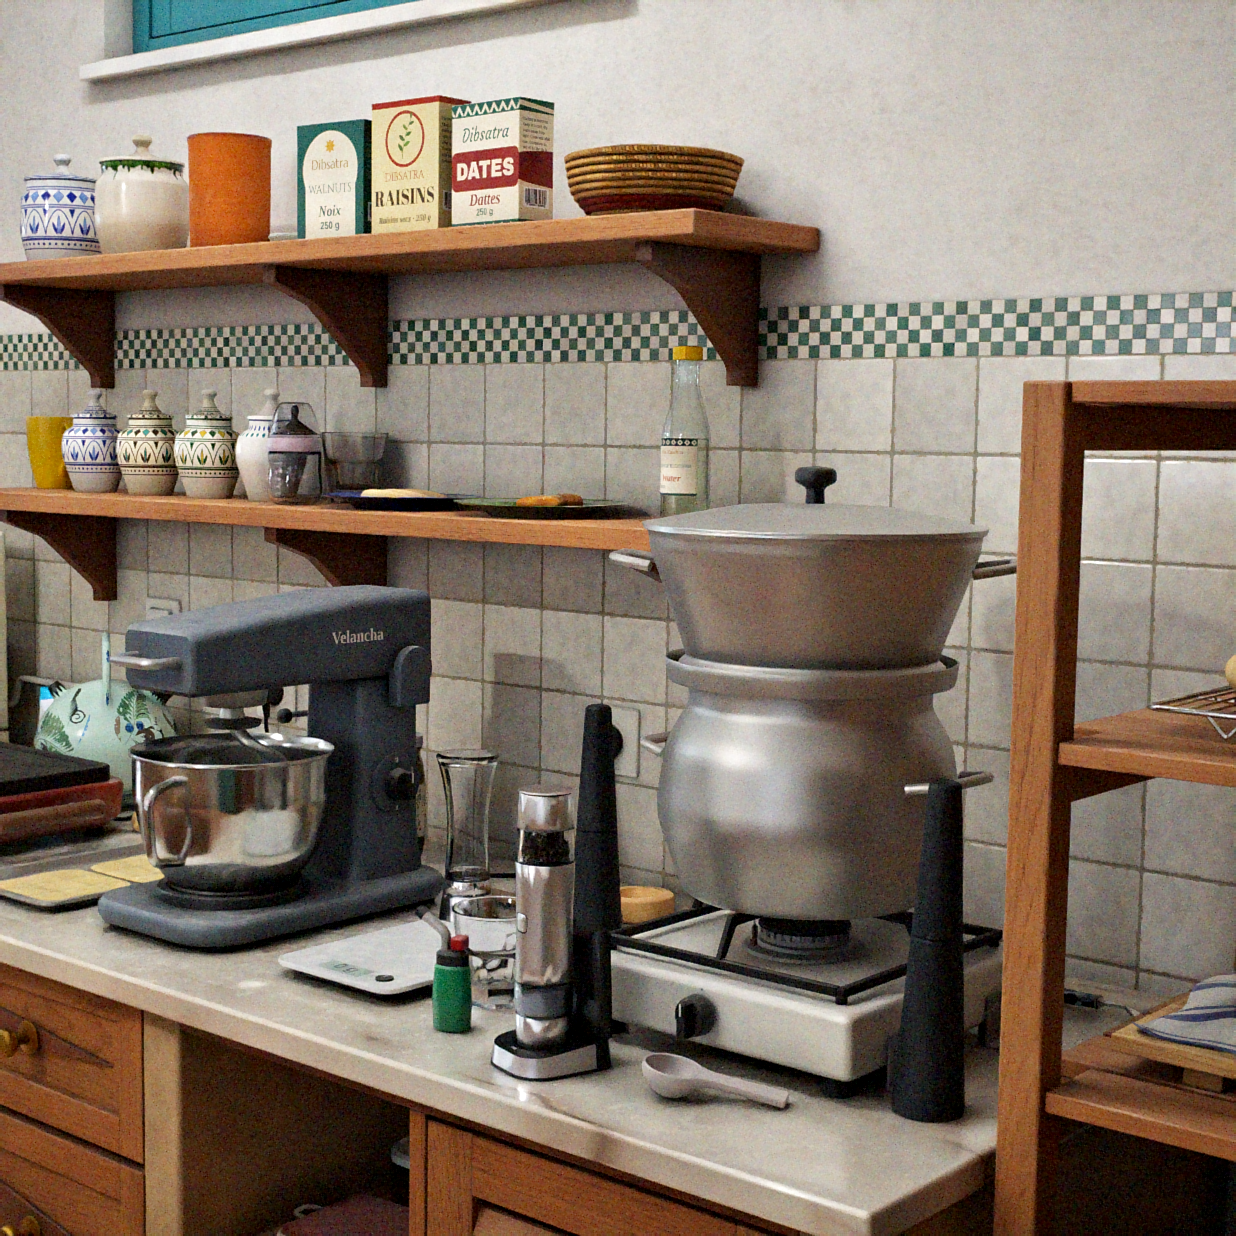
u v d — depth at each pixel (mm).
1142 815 1905
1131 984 1925
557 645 2392
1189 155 1833
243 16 2785
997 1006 1740
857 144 2069
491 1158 1666
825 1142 1496
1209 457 1837
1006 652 1991
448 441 2491
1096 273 1902
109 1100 2043
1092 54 1890
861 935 1821
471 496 2431
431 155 2289
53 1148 2104
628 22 2259
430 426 2510
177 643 2011
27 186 2777
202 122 2773
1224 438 1607
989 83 1964
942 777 1686
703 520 1667
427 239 2185
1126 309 1881
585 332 2329
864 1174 1433
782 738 1644
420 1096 1650
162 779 2030
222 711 2107
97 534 2940
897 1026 1622
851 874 1642
